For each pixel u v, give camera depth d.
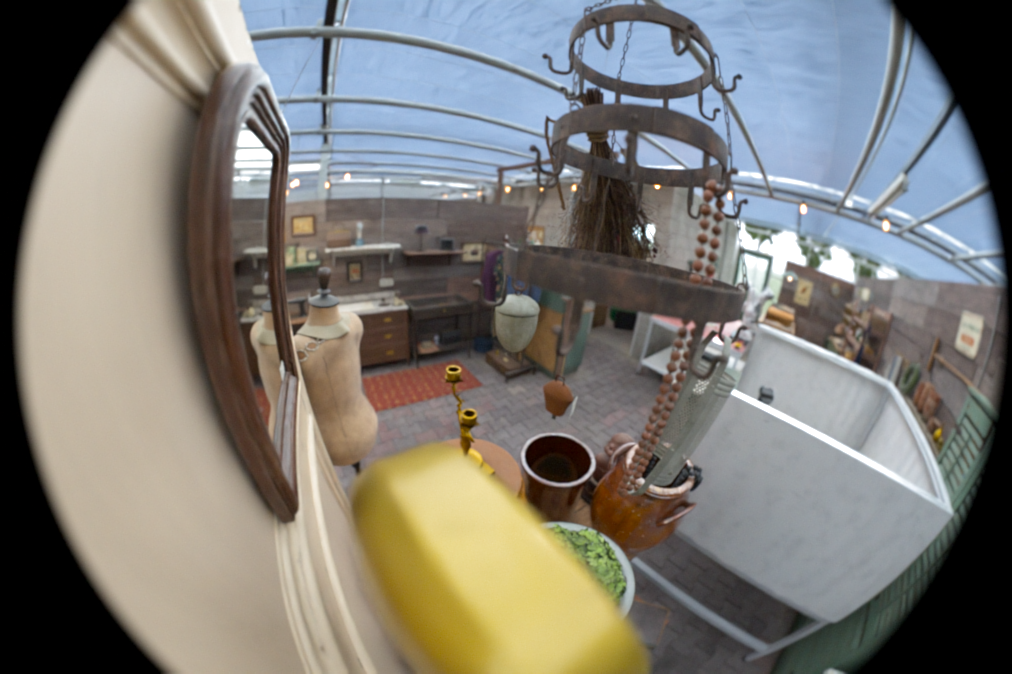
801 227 3.701
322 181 2.561
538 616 0.071
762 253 5.488
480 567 0.088
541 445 1.052
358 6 0.622
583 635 0.065
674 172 0.474
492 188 6.634
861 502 0.270
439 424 2.535
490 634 0.062
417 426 2.465
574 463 1.037
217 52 0.073
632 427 2.647
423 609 0.070
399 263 3.436
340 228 2.863
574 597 0.080
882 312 1.606
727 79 0.905
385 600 0.076
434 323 4.003
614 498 0.704
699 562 1.161
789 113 0.880
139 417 0.062
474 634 0.062
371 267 3.242
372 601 0.097
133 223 0.062
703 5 0.455
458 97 1.904
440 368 3.514
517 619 0.069
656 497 0.617
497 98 1.915
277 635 0.077
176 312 0.130
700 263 0.292
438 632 0.062
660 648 0.656
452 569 0.085
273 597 0.117
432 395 2.952
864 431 0.827
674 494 0.601
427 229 3.237
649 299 0.270
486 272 3.396
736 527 0.679
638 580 1.140
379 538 0.099
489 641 0.059
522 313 0.577
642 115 0.261
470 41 1.080
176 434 0.100
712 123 1.531
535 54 1.202
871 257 2.720
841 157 0.893
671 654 0.595
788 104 0.801
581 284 0.297
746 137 1.118
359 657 0.160
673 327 3.206
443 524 0.106
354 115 2.075
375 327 3.076
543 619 0.070
